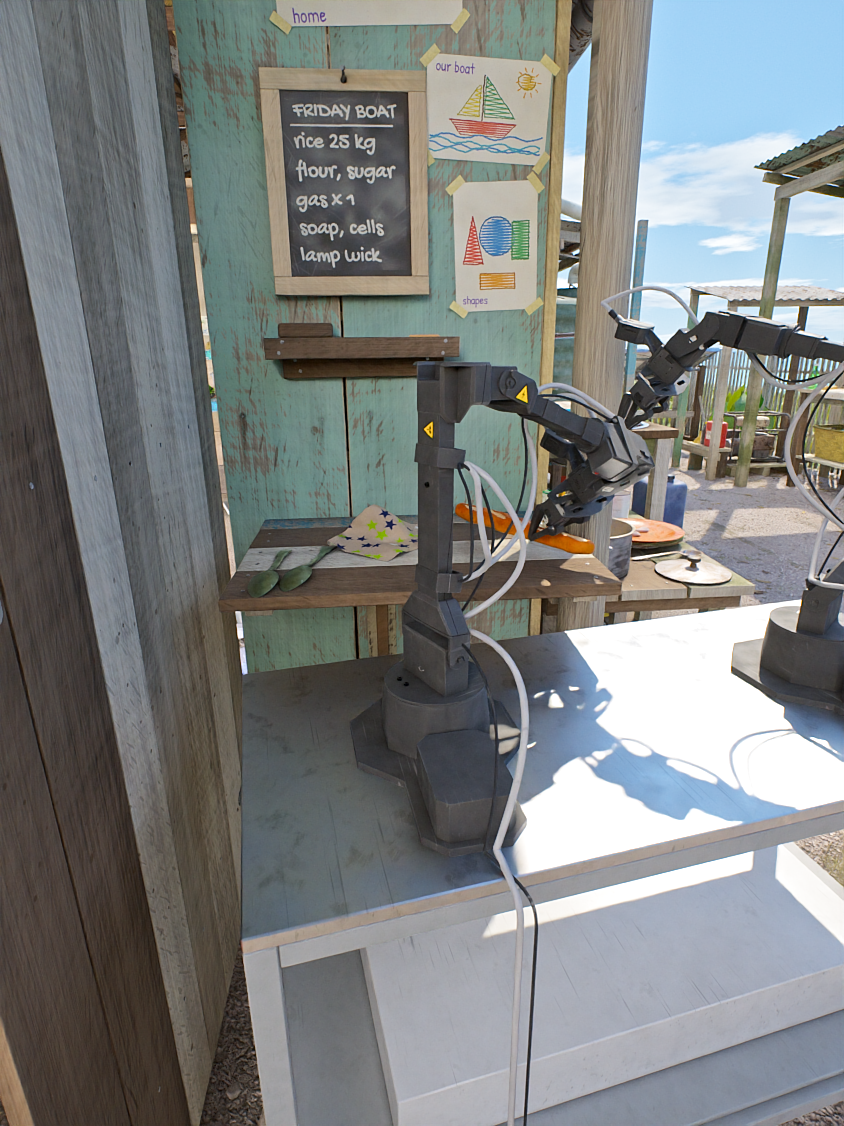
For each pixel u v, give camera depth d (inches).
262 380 48.53
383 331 48.16
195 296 45.17
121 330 31.34
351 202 44.35
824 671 33.85
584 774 28.10
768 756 29.17
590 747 29.99
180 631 38.83
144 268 34.92
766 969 35.64
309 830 25.02
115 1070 27.47
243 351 47.75
